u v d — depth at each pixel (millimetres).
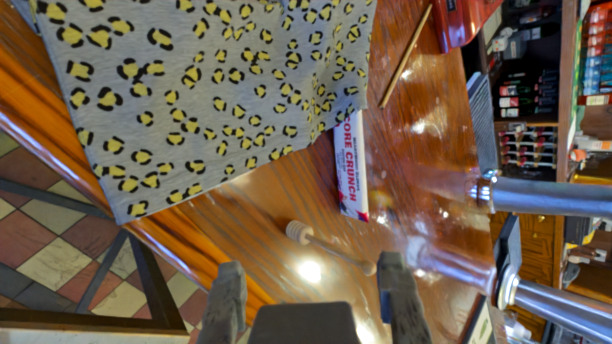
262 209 266
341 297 367
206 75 209
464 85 531
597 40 1366
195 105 209
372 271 207
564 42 1331
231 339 123
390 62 367
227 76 221
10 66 148
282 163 274
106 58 165
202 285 243
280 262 289
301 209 299
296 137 266
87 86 164
